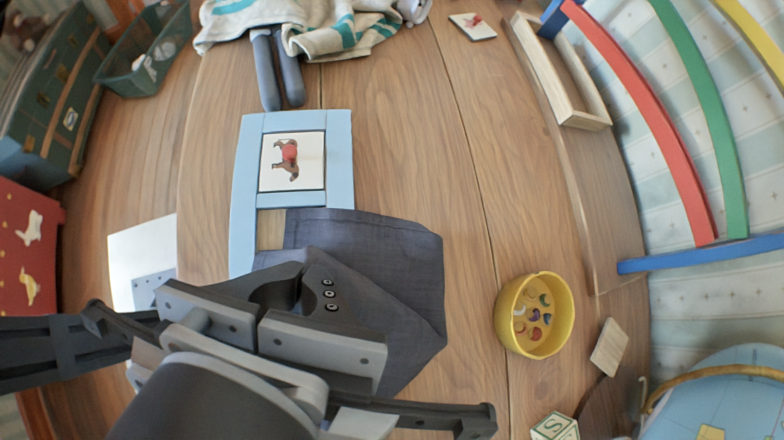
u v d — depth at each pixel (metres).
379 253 0.233
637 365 0.289
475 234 0.266
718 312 0.189
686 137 0.222
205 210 0.220
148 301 0.400
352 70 0.273
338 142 0.241
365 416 0.077
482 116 0.295
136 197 0.836
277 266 0.139
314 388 0.065
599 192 0.296
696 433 0.086
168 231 0.441
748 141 0.122
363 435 0.070
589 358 0.271
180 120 0.925
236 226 0.212
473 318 0.251
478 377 0.242
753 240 0.097
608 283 0.275
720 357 0.116
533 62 0.311
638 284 0.310
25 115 0.322
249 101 0.245
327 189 0.232
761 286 0.120
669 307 0.279
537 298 0.265
